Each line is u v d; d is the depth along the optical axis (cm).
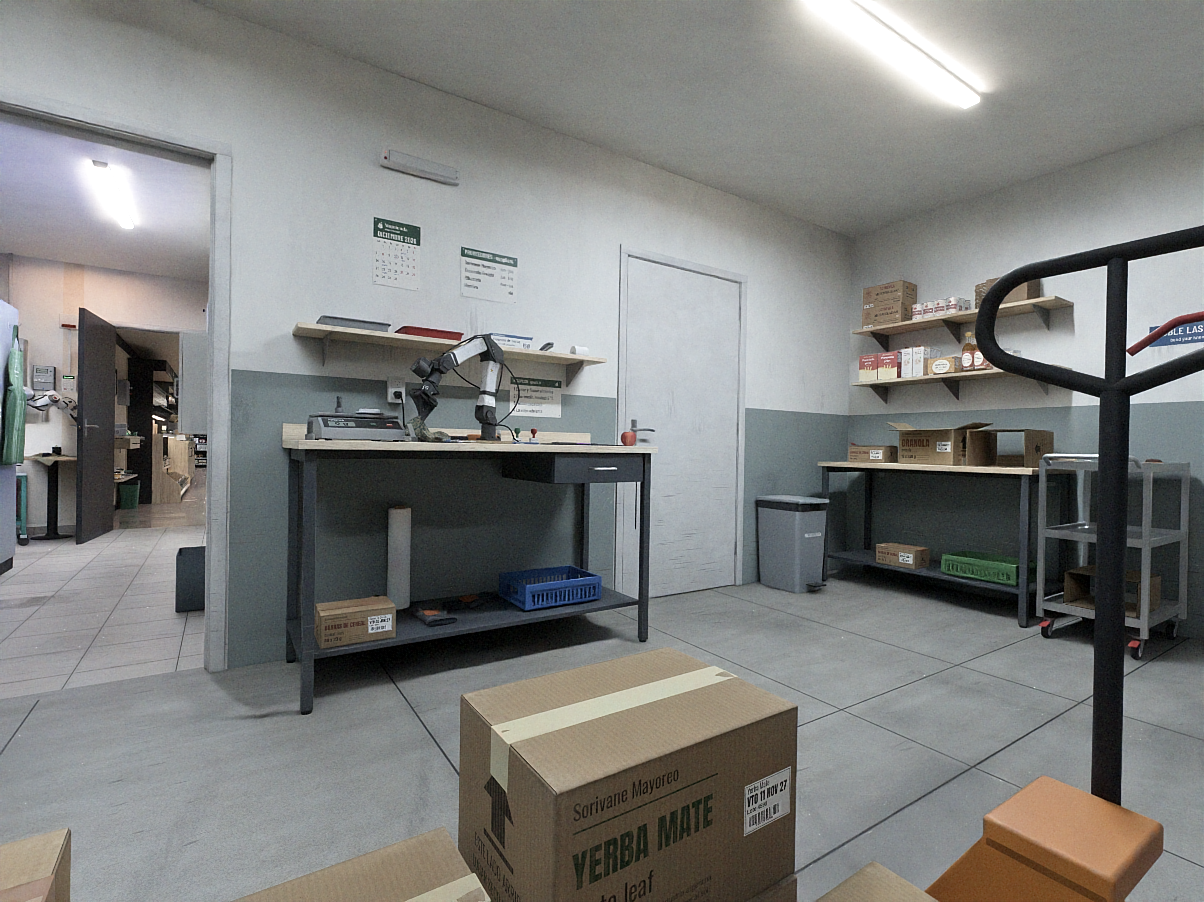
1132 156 314.5
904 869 126.7
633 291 339.6
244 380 233.4
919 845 134.6
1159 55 243.1
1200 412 291.4
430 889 63.6
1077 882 64.4
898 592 377.8
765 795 71.5
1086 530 305.1
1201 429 291.0
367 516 259.9
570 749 62.9
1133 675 241.5
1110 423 77.3
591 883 57.3
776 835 72.9
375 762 165.6
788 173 352.2
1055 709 207.9
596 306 325.4
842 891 68.3
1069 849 66.5
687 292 362.6
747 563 395.3
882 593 374.4
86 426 498.8
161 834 133.8
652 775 61.6
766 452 404.3
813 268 429.8
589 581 272.0
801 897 118.3
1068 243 337.9
